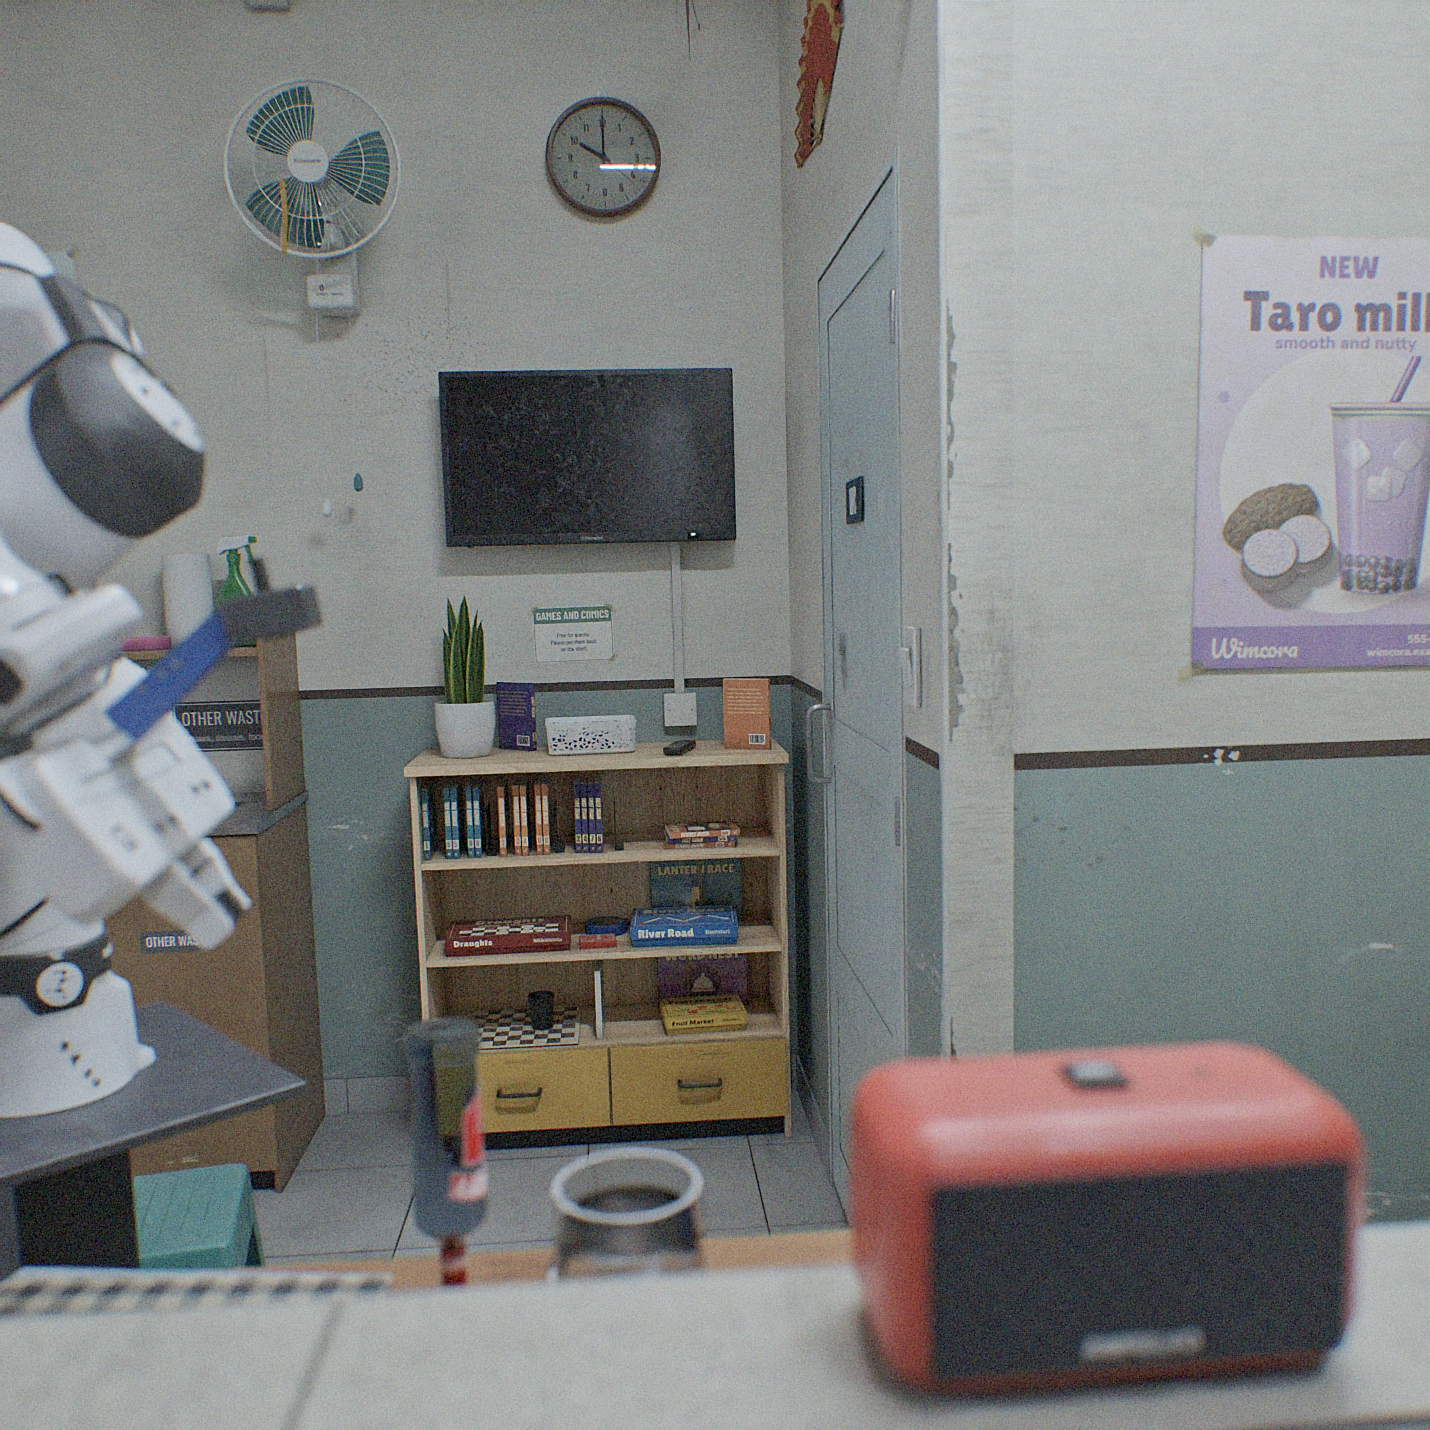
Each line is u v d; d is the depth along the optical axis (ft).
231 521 10.505
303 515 10.545
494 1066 10.102
